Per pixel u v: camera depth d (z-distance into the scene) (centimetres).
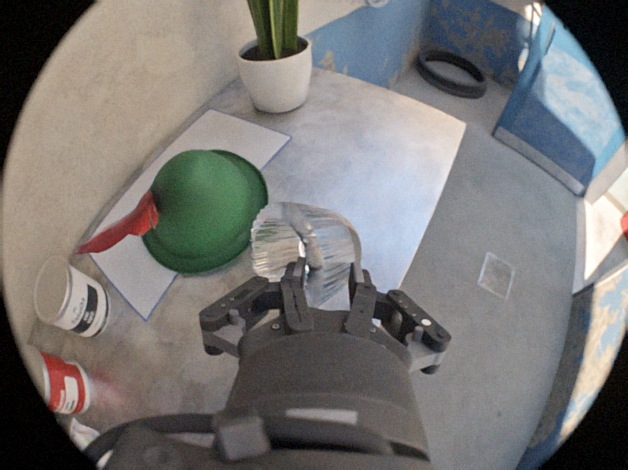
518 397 97.2
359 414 6.4
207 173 34.6
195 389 33.0
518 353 108.0
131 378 32.9
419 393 104.6
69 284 28.3
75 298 29.5
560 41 85.3
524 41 159.5
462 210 146.2
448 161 50.6
